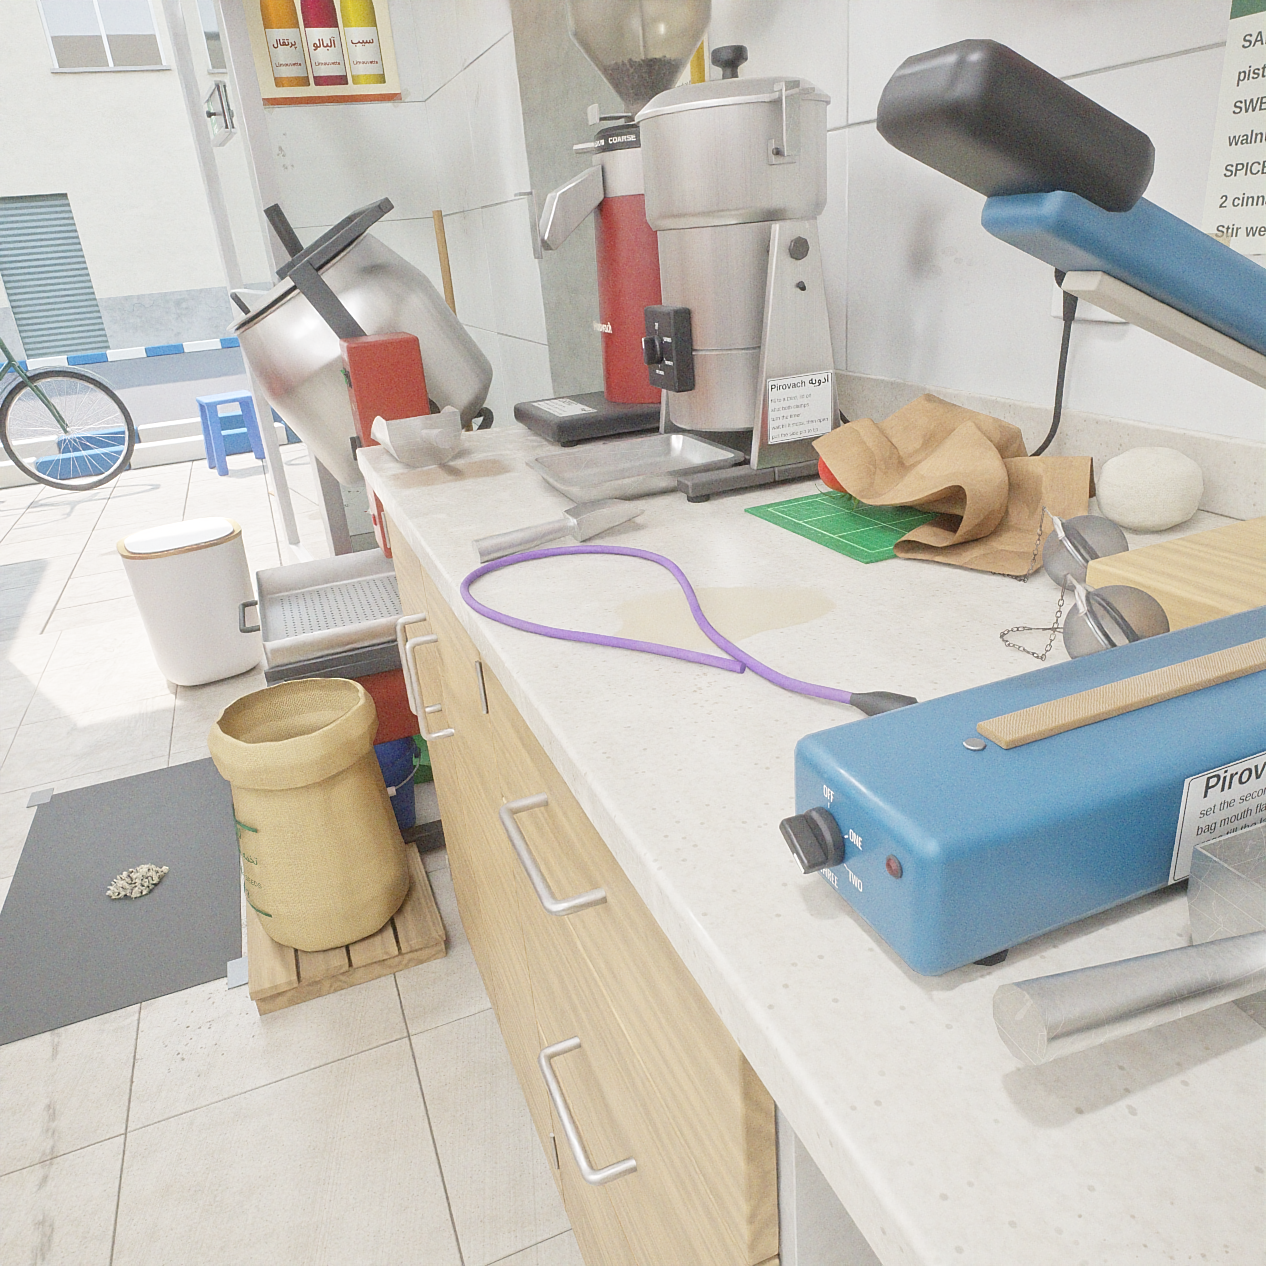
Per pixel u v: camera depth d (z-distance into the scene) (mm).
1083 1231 244
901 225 1044
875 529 777
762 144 842
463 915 1515
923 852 299
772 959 342
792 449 919
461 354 1768
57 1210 1259
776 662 568
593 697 545
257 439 5863
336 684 1645
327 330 1630
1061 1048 248
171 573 2603
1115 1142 265
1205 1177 254
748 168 848
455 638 939
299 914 1537
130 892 1877
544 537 803
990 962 328
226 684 2789
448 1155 1287
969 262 960
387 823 1601
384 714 1843
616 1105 682
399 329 1670
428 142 3069
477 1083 1393
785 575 704
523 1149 1286
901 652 567
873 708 488
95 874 1952
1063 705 359
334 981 1580
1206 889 307
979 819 305
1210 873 304
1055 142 252
